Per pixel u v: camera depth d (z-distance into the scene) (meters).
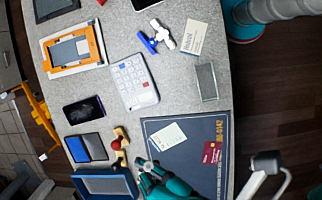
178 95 0.520
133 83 0.511
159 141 0.576
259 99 1.386
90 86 0.552
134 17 0.464
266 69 1.298
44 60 0.536
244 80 1.358
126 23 0.473
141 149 0.601
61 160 1.961
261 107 1.405
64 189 2.087
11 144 2.069
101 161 0.649
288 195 1.674
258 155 0.117
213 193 0.621
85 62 0.504
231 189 0.608
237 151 1.574
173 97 0.524
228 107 0.509
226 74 0.479
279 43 1.211
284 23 1.152
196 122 0.536
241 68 1.331
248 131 1.493
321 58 1.171
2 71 1.333
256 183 0.114
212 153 0.563
